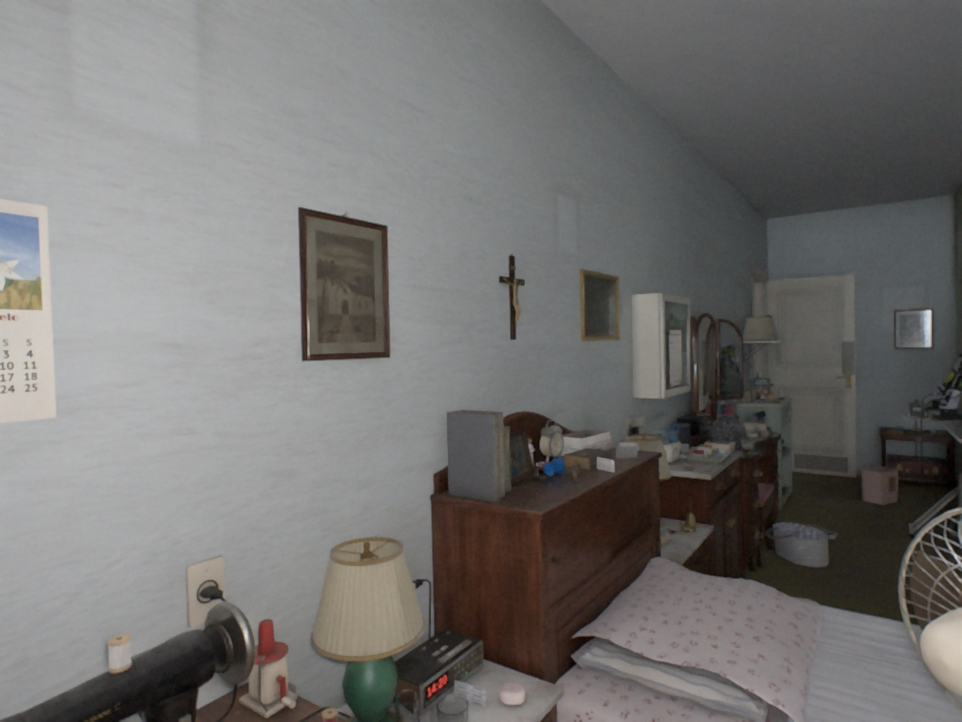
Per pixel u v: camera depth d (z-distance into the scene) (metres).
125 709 0.781
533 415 2.136
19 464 0.900
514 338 2.067
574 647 1.654
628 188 3.025
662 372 2.948
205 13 1.152
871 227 5.943
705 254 4.288
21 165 0.905
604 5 2.317
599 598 1.798
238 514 1.202
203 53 1.148
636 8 2.342
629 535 2.065
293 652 1.310
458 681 1.399
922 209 5.701
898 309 5.834
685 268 3.863
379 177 1.543
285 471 1.296
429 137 1.713
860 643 1.692
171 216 1.094
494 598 1.575
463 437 1.651
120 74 1.023
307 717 1.074
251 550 1.226
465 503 1.615
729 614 1.659
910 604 3.132
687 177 3.918
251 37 1.235
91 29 0.987
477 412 1.666
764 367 6.452
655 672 1.481
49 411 0.927
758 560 3.702
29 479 0.911
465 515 1.624
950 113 3.527
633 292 3.072
